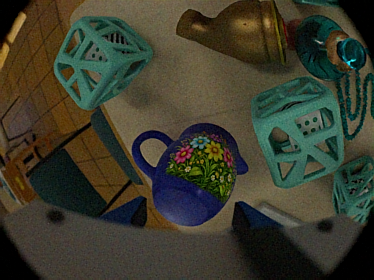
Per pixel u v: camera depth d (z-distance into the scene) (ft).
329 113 0.486
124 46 0.607
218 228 1.241
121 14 0.727
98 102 0.742
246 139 0.860
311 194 0.886
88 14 0.758
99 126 2.463
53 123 5.145
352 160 0.702
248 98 0.768
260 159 0.886
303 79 0.596
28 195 3.963
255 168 0.919
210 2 0.612
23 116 5.825
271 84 0.707
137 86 0.893
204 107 0.848
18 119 6.161
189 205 0.588
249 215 0.298
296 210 0.972
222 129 0.851
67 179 2.094
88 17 0.535
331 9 0.429
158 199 0.626
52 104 4.748
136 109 0.958
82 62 0.575
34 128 5.826
